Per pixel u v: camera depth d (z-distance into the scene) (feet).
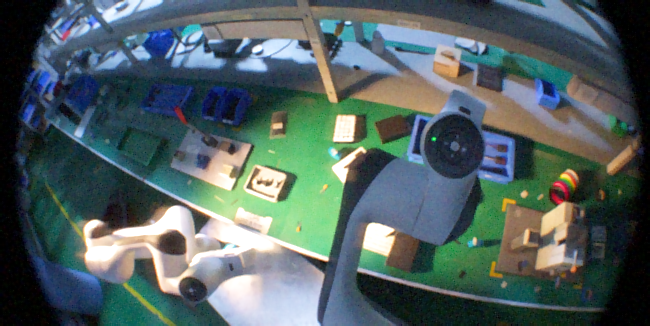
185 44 5.683
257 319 3.441
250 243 3.954
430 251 2.968
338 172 3.506
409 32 4.462
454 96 1.384
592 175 2.753
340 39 4.617
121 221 7.165
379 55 4.347
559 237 2.141
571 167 2.907
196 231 6.562
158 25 3.509
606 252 2.235
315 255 3.211
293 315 3.396
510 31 2.014
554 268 2.204
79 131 5.672
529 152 3.166
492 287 2.608
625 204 2.364
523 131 3.312
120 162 4.612
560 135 3.141
